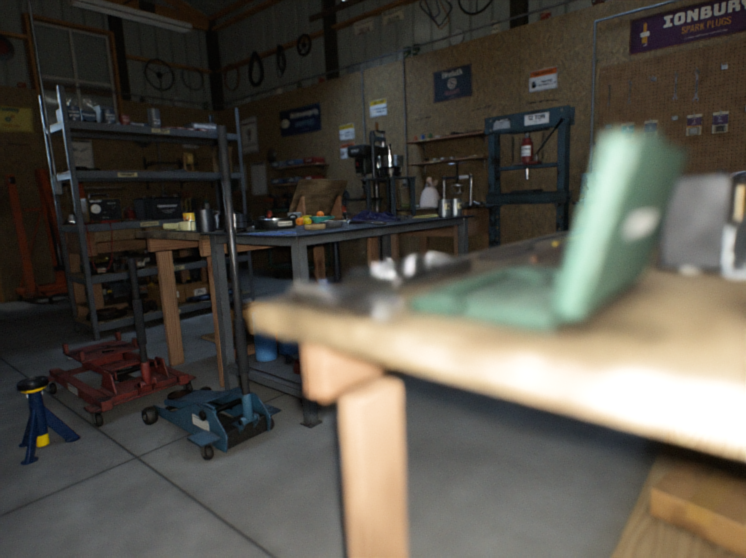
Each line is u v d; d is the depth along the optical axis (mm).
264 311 637
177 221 4128
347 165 5772
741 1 3216
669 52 3520
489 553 1329
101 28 6172
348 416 643
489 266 899
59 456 1967
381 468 668
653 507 1127
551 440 1913
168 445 2016
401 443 701
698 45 3404
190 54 7105
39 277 5734
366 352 524
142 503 1628
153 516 1556
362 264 5862
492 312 499
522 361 404
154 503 1624
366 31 5321
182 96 7058
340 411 2264
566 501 1535
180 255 5123
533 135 4262
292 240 2009
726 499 1074
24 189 5558
